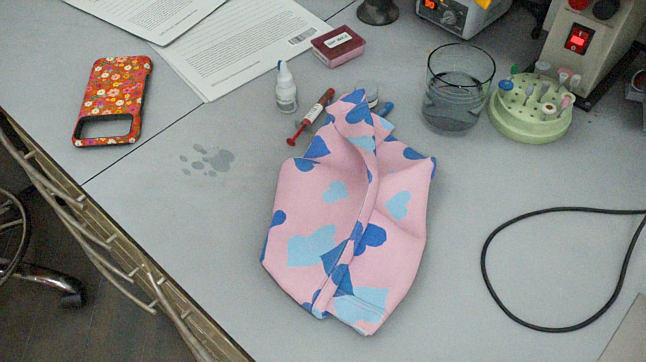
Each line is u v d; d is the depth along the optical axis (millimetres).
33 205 1589
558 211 542
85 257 1472
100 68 685
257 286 499
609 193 554
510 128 597
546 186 562
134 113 632
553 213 540
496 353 454
